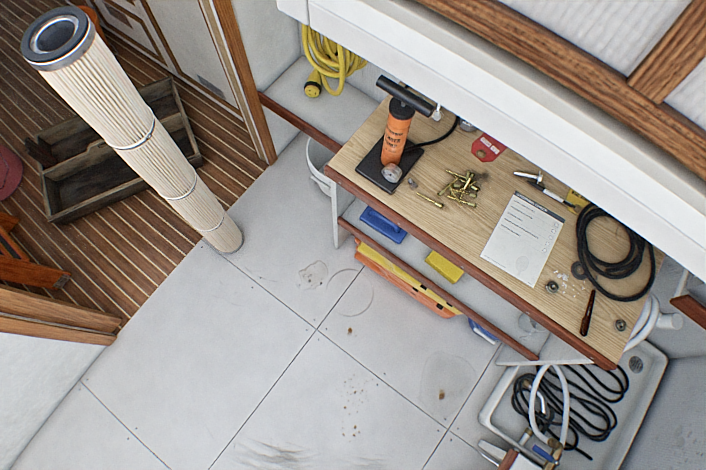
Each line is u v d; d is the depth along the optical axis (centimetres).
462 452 143.3
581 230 91.0
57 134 176.3
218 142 183.4
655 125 33.6
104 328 146.1
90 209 165.9
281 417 145.8
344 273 164.6
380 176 95.0
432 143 98.7
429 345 156.0
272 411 146.4
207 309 158.1
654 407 139.8
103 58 65.2
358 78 137.4
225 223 143.5
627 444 135.9
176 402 146.1
